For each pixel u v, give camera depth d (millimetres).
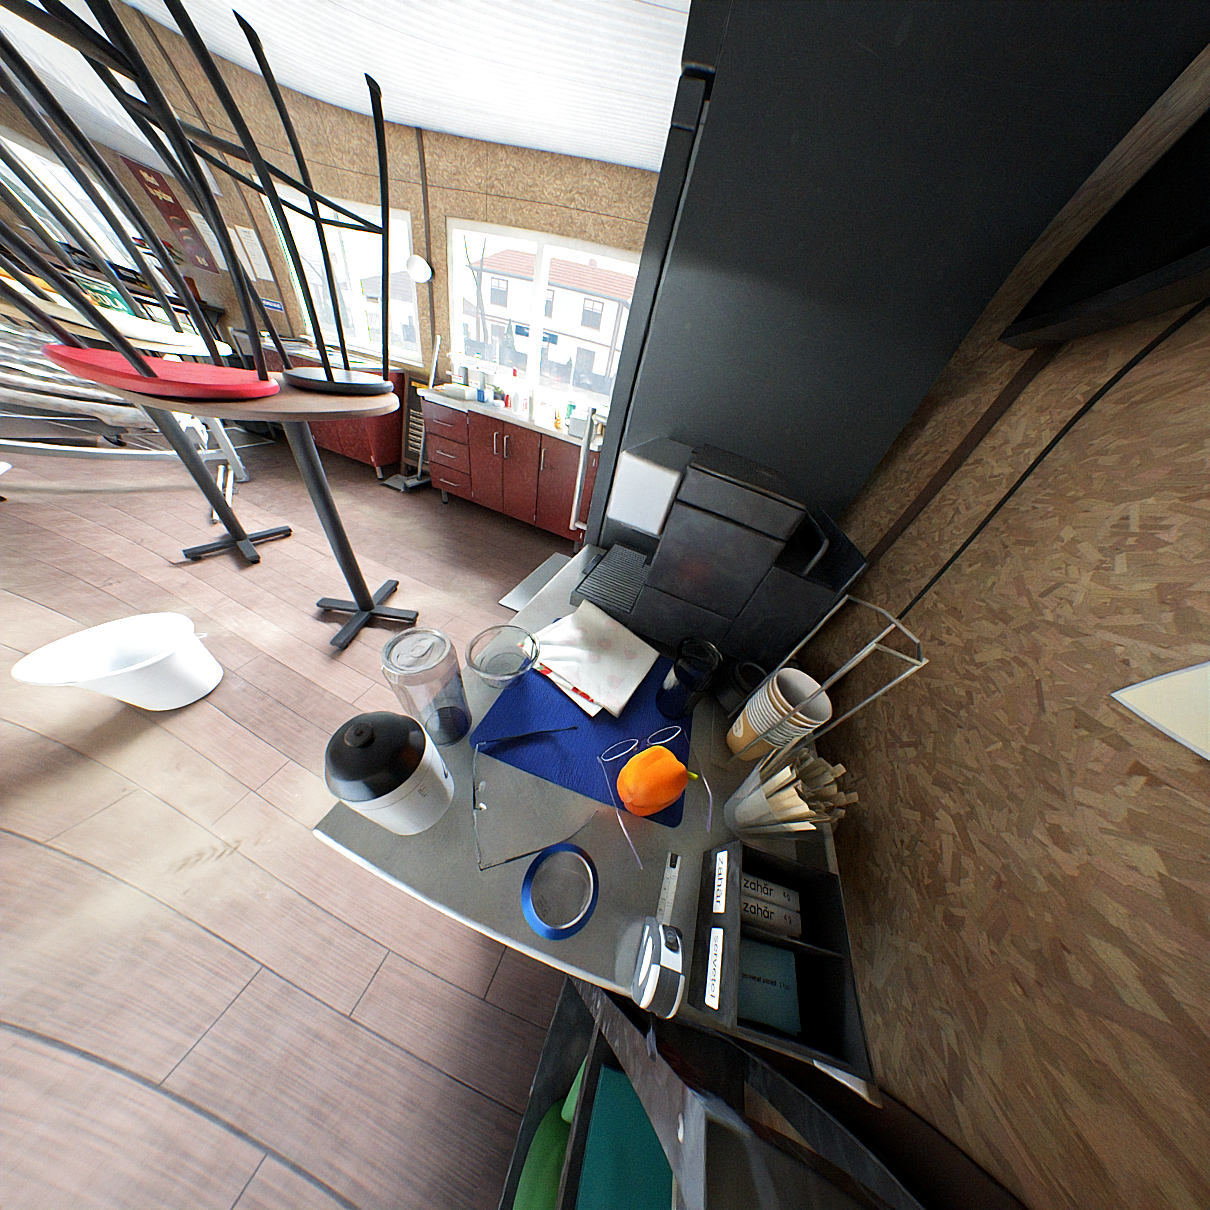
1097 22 270
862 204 356
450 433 1991
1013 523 343
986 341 471
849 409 513
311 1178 453
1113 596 230
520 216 1488
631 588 648
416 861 263
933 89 296
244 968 564
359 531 1883
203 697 926
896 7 282
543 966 714
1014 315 426
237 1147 458
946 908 259
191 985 537
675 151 377
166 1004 520
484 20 849
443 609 1585
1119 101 282
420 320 1975
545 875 205
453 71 1019
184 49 1469
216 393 566
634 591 682
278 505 1856
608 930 263
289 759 889
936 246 358
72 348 509
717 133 354
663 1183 280
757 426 576
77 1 1457
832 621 676
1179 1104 153
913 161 323
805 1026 224
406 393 2262
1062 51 277
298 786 845
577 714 432
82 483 1506
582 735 410
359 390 857
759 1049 359
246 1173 449
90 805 671
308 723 988
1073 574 264
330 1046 527
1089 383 298
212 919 597
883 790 389
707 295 476
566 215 1442
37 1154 449
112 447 1840
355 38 1053
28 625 928
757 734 388
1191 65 356
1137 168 346
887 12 284
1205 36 268
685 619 536
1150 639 202
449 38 926
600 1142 287
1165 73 275
